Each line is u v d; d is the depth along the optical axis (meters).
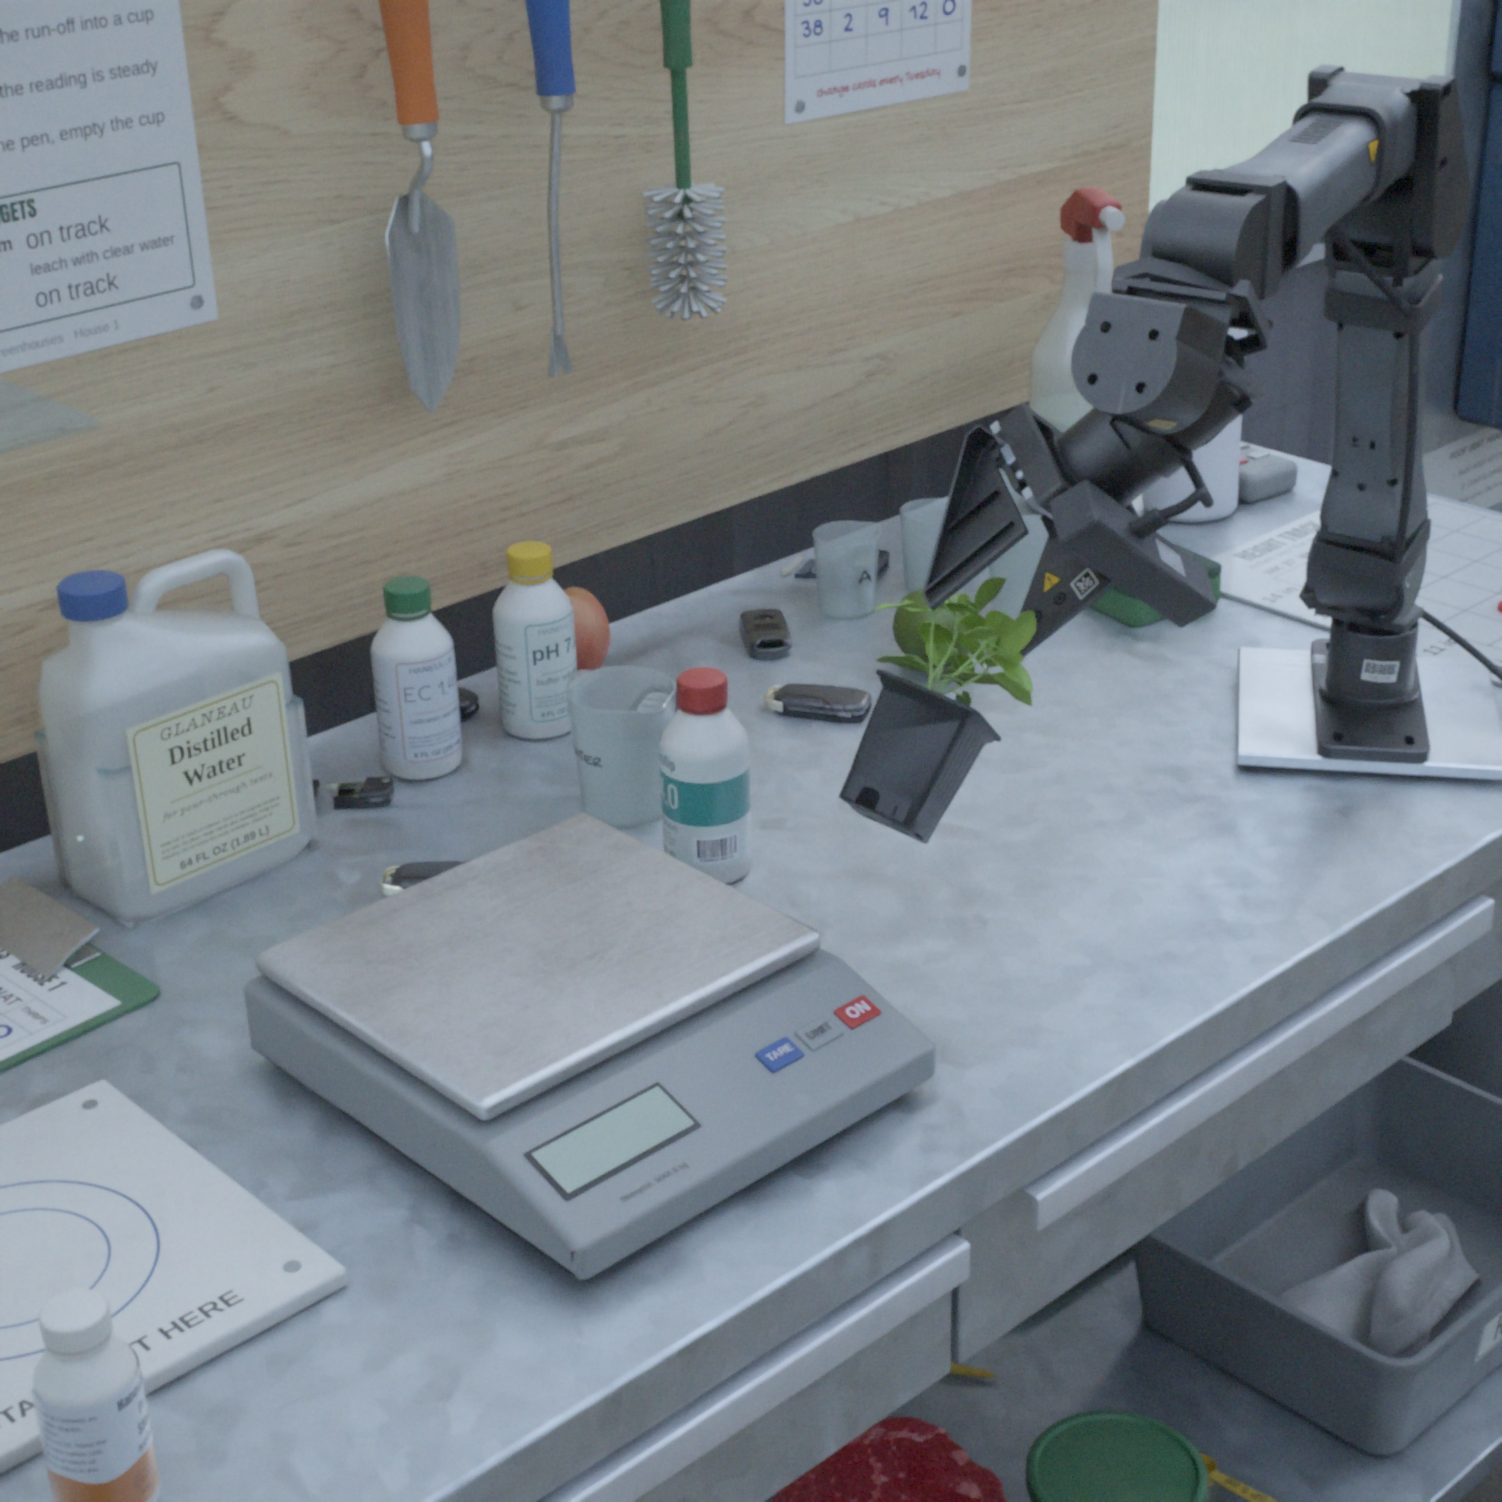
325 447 1.731
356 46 1.647
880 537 2.123
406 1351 1.177
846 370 2.077
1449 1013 1.717
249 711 1.553
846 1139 1.325
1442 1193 2.337
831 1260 1.241
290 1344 1.184
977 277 2.155
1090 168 2.216
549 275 1.823
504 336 1.811
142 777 1.509
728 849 1.565
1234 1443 2.047
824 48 1.943
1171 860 1.594
